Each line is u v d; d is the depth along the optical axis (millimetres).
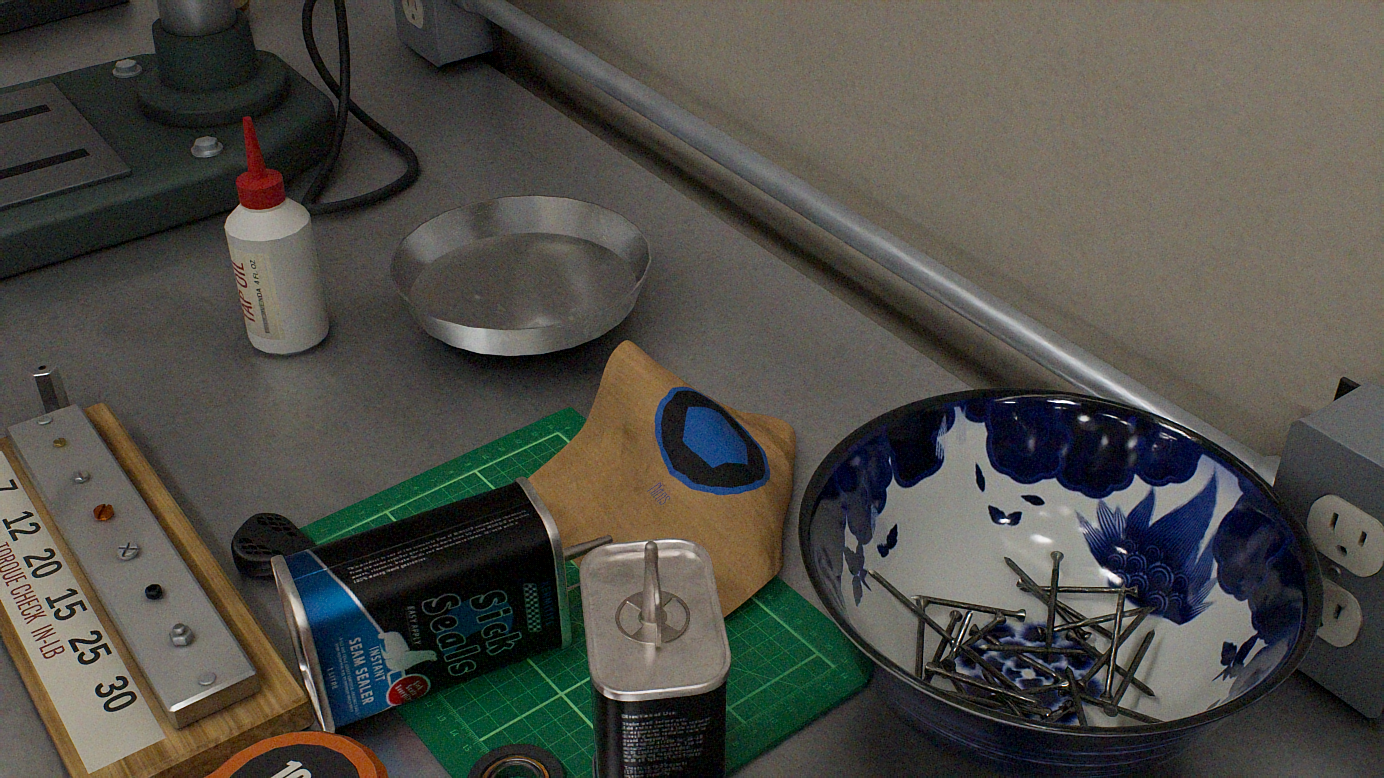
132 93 1036
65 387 811
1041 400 652
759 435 733
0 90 1040
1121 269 761
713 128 904
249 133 773
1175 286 736
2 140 969
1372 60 609
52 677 612
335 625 574
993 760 541
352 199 963
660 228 948
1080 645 626
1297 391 698
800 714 618
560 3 1134
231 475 750
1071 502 658
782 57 931
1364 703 612
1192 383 749
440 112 1084
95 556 651
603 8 1085
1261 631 572
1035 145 779
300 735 560
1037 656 630
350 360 831
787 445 743
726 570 669
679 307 874
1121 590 619
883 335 849
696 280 898
